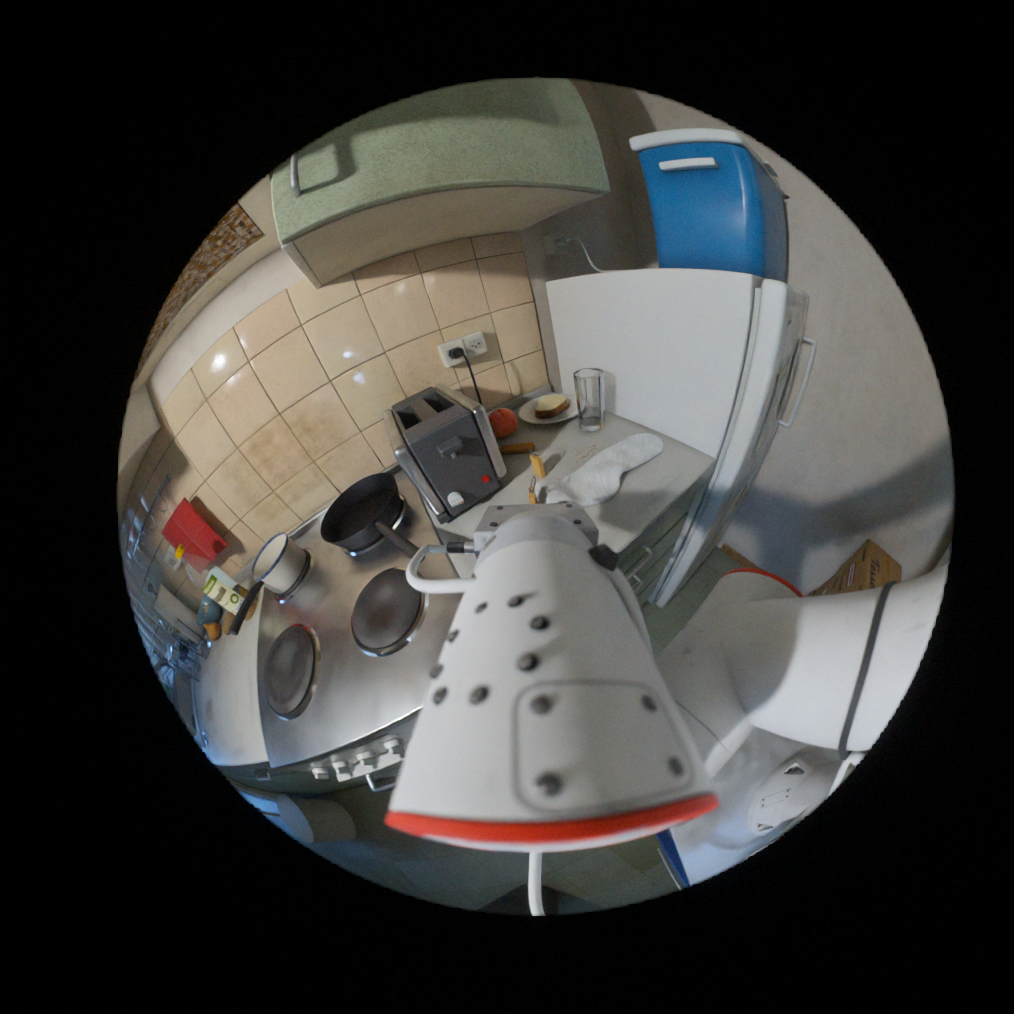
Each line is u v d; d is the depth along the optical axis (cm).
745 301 24.9
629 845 35.8
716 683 8.9
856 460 43.6
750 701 7.3
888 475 32.9
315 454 51.9
